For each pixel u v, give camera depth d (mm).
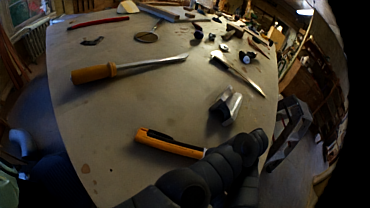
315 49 721
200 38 439
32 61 1541
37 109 1073
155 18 598
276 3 3522
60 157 620
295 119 454
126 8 602
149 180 150
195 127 213
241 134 56
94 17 566
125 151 176
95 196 124
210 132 207
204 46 436
